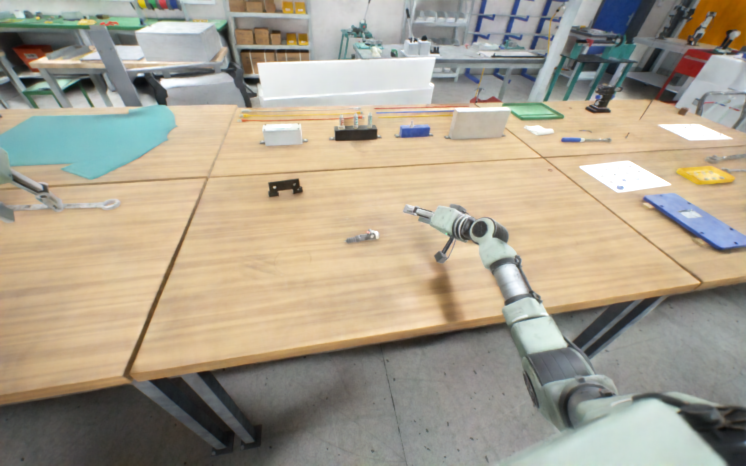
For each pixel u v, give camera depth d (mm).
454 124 1463
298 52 4633
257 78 4957
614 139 1607
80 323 673
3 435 1184
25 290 731
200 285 766
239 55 4829
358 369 1442
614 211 1100
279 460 1165
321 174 1201
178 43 2477
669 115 1949
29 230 887
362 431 1250
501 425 1290
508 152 1429
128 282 763
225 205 1021
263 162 1251
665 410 108
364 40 3212
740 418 164
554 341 472
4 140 1282
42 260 804
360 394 1358
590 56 3624
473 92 4922
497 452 1217
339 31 4872
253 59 4539
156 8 4080
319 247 889
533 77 5615
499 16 5178
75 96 3969
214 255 846
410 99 2351
